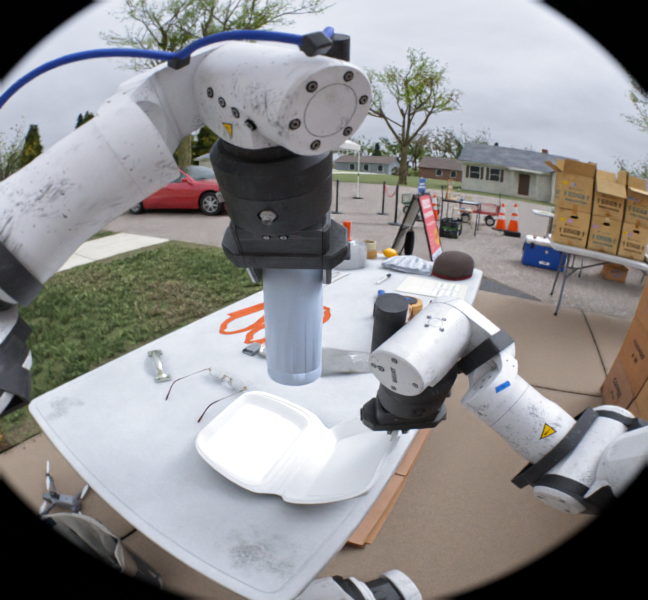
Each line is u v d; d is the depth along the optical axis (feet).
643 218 6.683
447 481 3.731
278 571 0.988
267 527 1.278
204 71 0.562
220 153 0.717
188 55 0.491
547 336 7.696
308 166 0.709
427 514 3.186
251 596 0.808
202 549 1.071
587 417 0.832
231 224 0.972
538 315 8.996
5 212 0.364
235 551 1.093
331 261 1.077
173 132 0.660
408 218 12.998
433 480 3.785
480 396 0.966
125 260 13.938
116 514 2.776
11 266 0.383
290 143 0.538
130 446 1.735
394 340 1.050
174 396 2.322
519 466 3.756
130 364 2.672
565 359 6.526
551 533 2.322
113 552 1.723
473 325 1.116
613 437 0.705
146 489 1.413
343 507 1.434
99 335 7.281
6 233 0.369
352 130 0.610
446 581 2.029
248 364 2.832
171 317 8.425
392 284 4.840
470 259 5.124
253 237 0.987
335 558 2.581
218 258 13.921
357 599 0.993
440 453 4.309
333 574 2.330
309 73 0.440
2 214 0.361
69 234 0.464
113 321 7.893
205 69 0.559
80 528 1.707
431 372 0.981
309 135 0.551
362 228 21.416
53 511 2.397
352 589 1.104
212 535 1.178
